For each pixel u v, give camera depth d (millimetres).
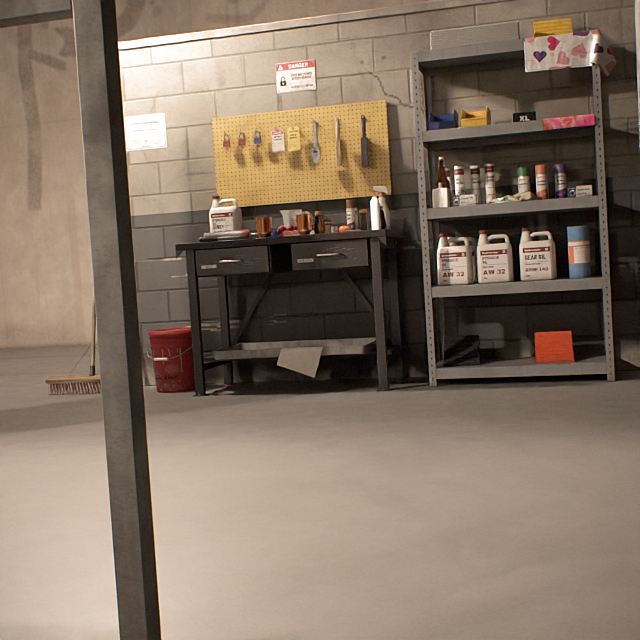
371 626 1929
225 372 6171
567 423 4044
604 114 5579
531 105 5676
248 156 6103
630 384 5064
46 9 1226
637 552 2288
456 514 2727
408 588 2139
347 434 4113
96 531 2790
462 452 3584
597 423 4001
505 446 3644
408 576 2220
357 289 5960
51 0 1223
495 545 2414
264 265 5548
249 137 6094
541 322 5742
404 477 3232
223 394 5712
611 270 5624
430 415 4473
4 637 1996
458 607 2004
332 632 1911
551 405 4541
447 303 5874
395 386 5581
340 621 1967
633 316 5611
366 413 4652
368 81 5906
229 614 2047
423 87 5825
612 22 5536
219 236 5726
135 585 1247
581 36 5140
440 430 4069
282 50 6027
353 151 5935
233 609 2076
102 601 2181
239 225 5998
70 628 2024
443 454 3569
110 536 2726
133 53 6275
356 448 3790
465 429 4055
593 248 5641
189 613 2068
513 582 2134
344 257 5428
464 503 2843
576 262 5326
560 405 4524
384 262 5799
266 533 2655
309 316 6095
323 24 5952
